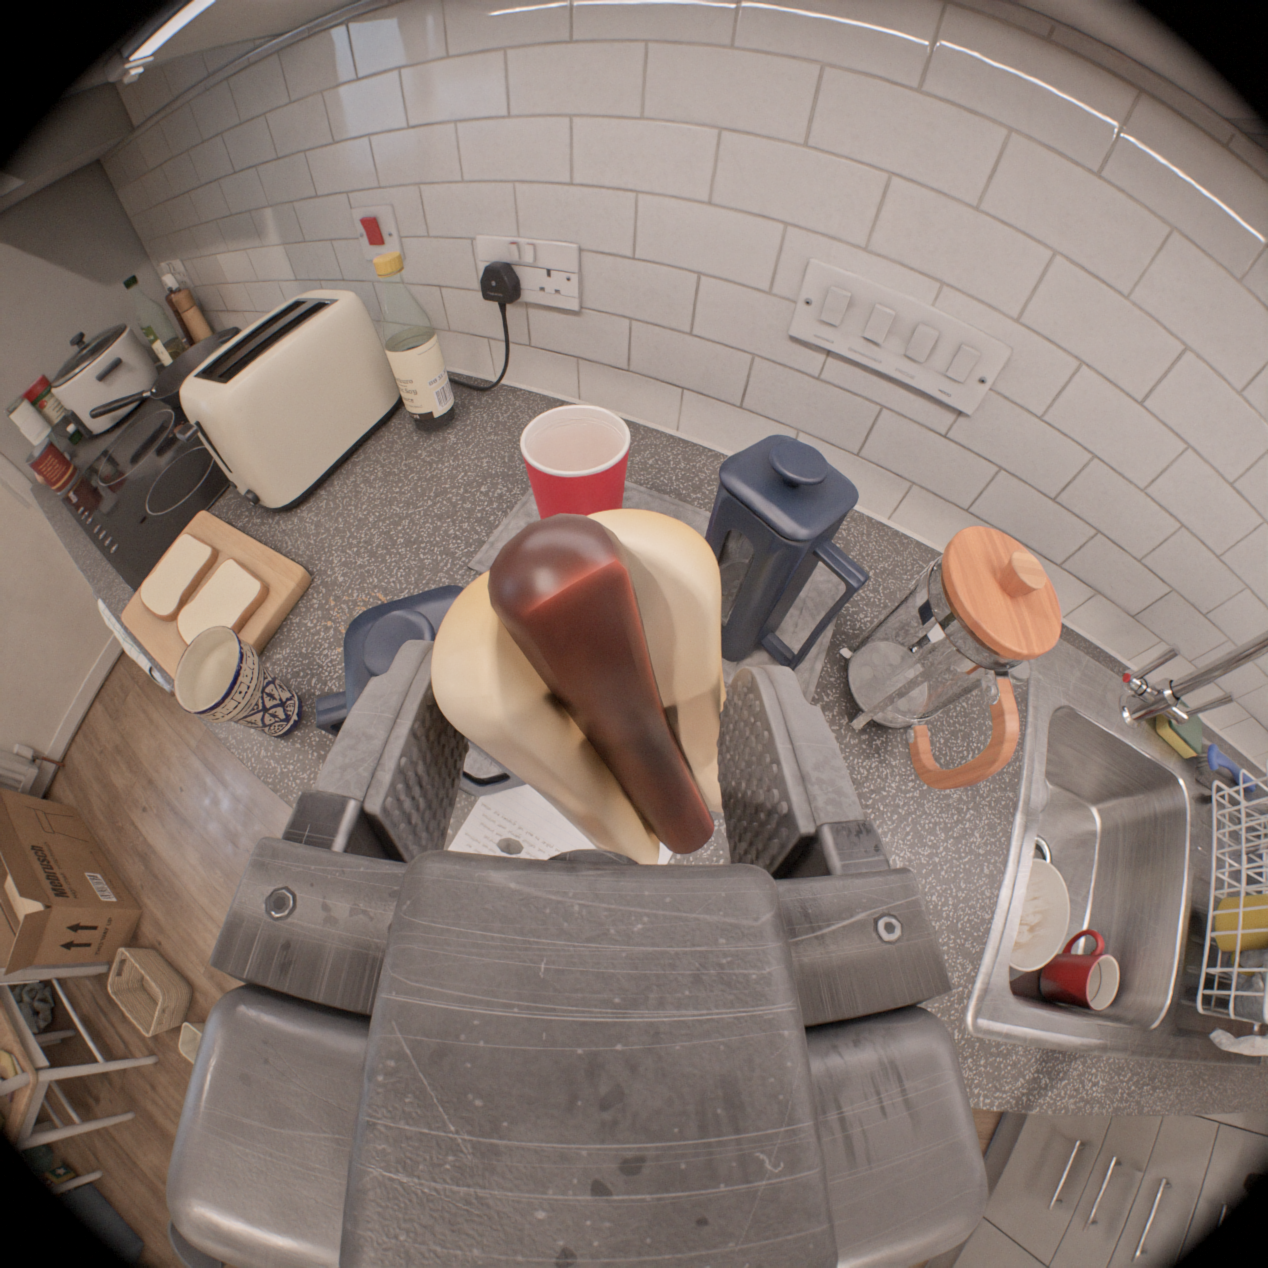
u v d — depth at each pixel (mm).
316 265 521
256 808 1141
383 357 525
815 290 356
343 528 502
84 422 541
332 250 489
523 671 82
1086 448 339
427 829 86
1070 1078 271
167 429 586
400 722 78
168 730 1196
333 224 445
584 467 423
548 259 427
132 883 947
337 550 488
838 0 134
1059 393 316
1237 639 350
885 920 53
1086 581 454
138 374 592
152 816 1061
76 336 442
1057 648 498
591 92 254
